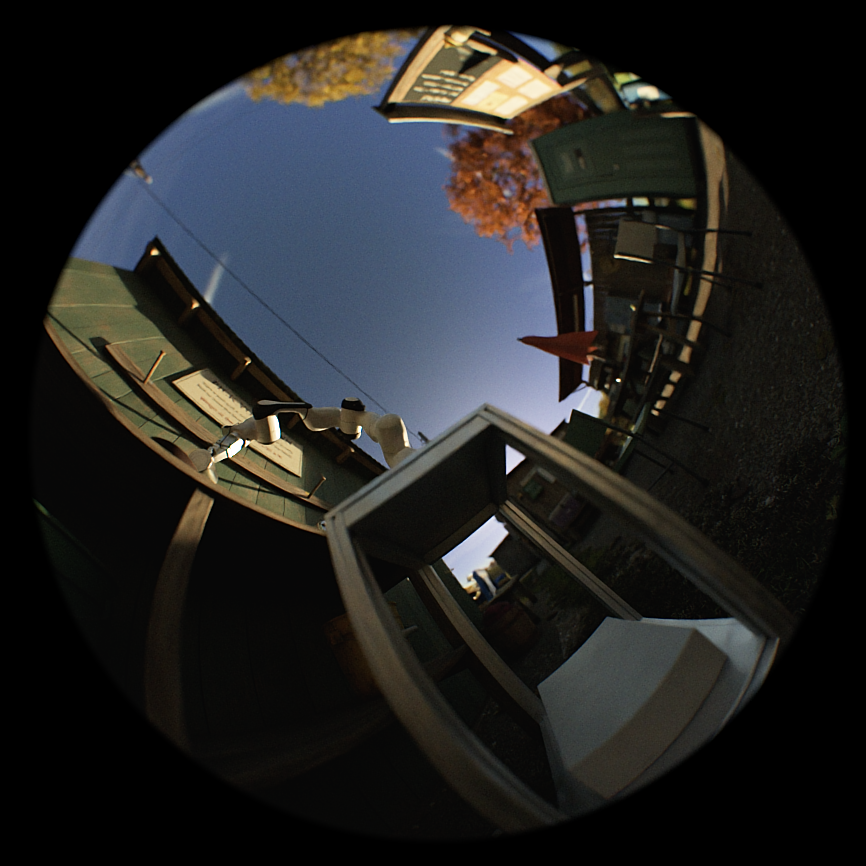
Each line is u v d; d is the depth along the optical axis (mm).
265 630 228
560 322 3180
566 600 1000
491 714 266
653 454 1357
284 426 1190
